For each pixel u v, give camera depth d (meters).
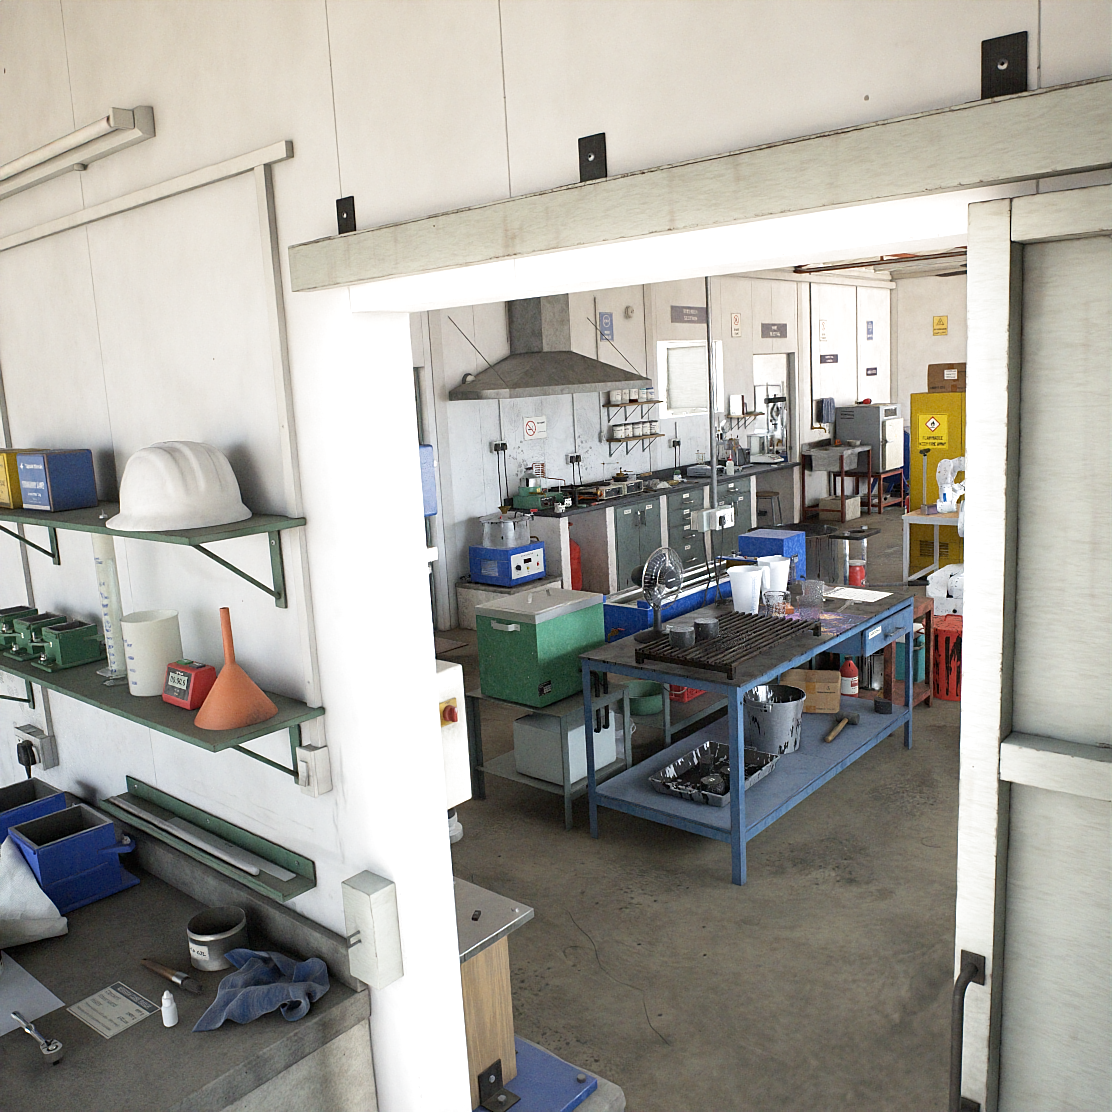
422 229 1.333
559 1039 2.953
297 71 1.545
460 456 7.882
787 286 11.666
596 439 9.162
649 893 3.761
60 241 2.149
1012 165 0.854
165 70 1.781
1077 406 0.895
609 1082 2.647
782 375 15.178
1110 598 0.903
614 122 1.185
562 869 3.982
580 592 4.614
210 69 1.692
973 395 0.916
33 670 2.118
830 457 12.009
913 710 5.543
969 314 0.906
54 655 2.139
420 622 1.711
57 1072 1.630
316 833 1.866
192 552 1.993
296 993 1.742
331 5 1.470
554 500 8.200
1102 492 0.893
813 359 12.285
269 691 1.890
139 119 1.810
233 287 1.751
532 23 1.238
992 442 0.912
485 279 1.360
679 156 1.136
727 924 3.520
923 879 3.742
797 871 3.860
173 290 1.881
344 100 1.485
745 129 1.078
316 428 1.660
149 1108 1.538
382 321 1.603
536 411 8.517
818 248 1.047
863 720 4.840
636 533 8.710
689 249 1.148
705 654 3.829
